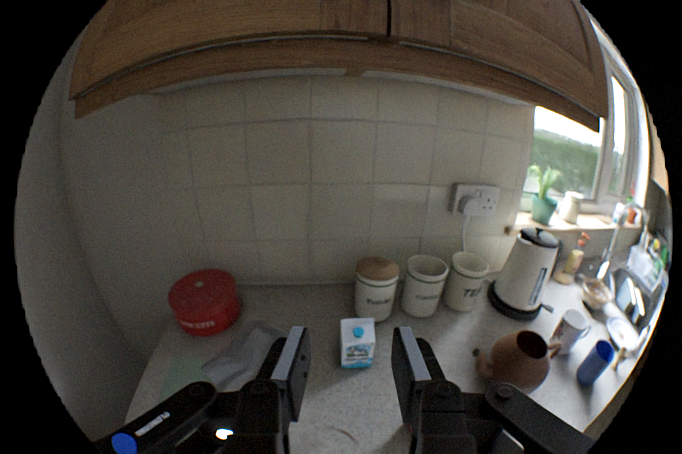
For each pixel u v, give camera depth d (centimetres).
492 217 67.8
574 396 29.9
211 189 56.7
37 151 27.9
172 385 36.5
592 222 79.0
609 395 23.3
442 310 61.2
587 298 53.7
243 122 50.9
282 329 54.8
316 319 58.4
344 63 23.9
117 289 67.7
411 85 50.6
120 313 72.8
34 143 24.2
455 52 23.5
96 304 64.0
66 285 47.9
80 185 49.8
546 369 31.6
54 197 42.6
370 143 56.0
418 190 62.1
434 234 68.3
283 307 61.6
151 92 39.1
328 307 62.4
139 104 44.9
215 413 5.4
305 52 22.9
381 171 59.2
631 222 83.0
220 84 46.3
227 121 50.3
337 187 59.9
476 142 57.6
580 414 24.7
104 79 18.2
